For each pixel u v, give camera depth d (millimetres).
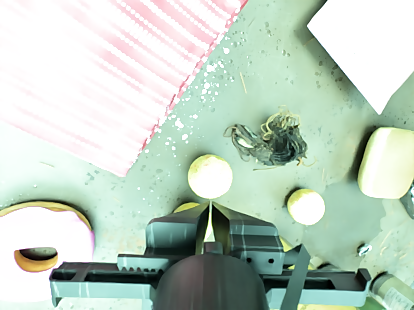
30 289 251
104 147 258
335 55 302
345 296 145
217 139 319
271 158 330
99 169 278
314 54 334
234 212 183
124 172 264
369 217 490
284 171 375
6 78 216
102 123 254
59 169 263
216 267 123
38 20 213
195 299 107
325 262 482
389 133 374
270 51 309
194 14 253
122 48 242
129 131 262
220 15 256
